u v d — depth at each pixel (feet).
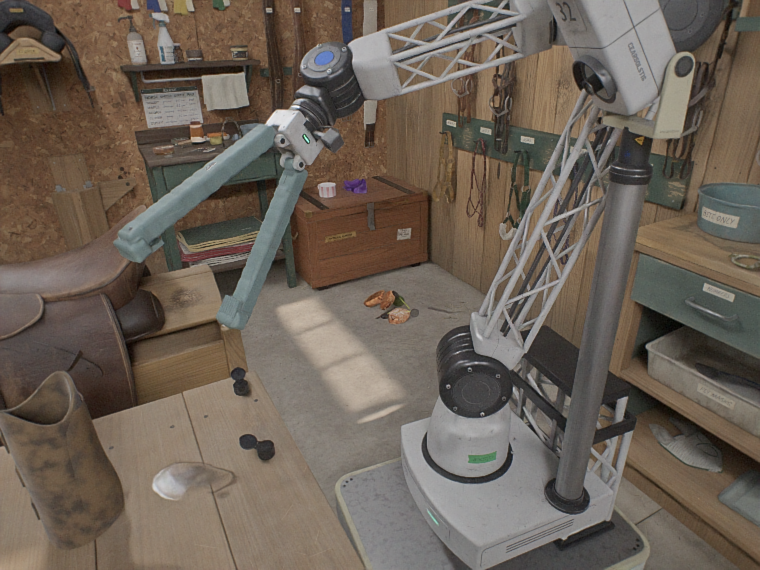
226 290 10.211
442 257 10.751
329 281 10.055
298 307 9.500
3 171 8.546
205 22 9.122
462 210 9.749
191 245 9.285
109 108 8.929
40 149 8.677
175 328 3.596
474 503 3.415
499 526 3.250
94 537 2.176
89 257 3.403
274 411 2.910
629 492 5.534
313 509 2.301
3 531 2.230
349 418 6.726
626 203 2.462
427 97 9.914
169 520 2.265
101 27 8.435
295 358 8.005
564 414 6.686
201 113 9.648
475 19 7.956
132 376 3.308
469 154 9.177
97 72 8.646
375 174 11.935
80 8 8.208
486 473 3.594
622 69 2.089
